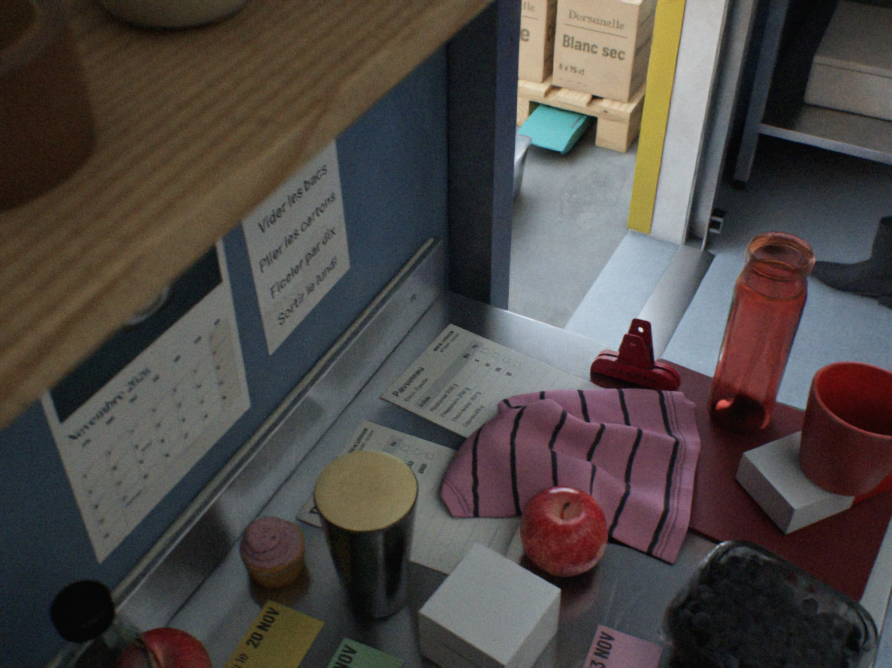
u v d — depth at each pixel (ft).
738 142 10.323
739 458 3.534
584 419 3.624
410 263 3.950
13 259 1.117
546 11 9.951
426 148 3.798
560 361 3.926
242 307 3.009
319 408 3.556
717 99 8.380
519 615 2.843
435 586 3.180
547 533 3.063
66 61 1.187
